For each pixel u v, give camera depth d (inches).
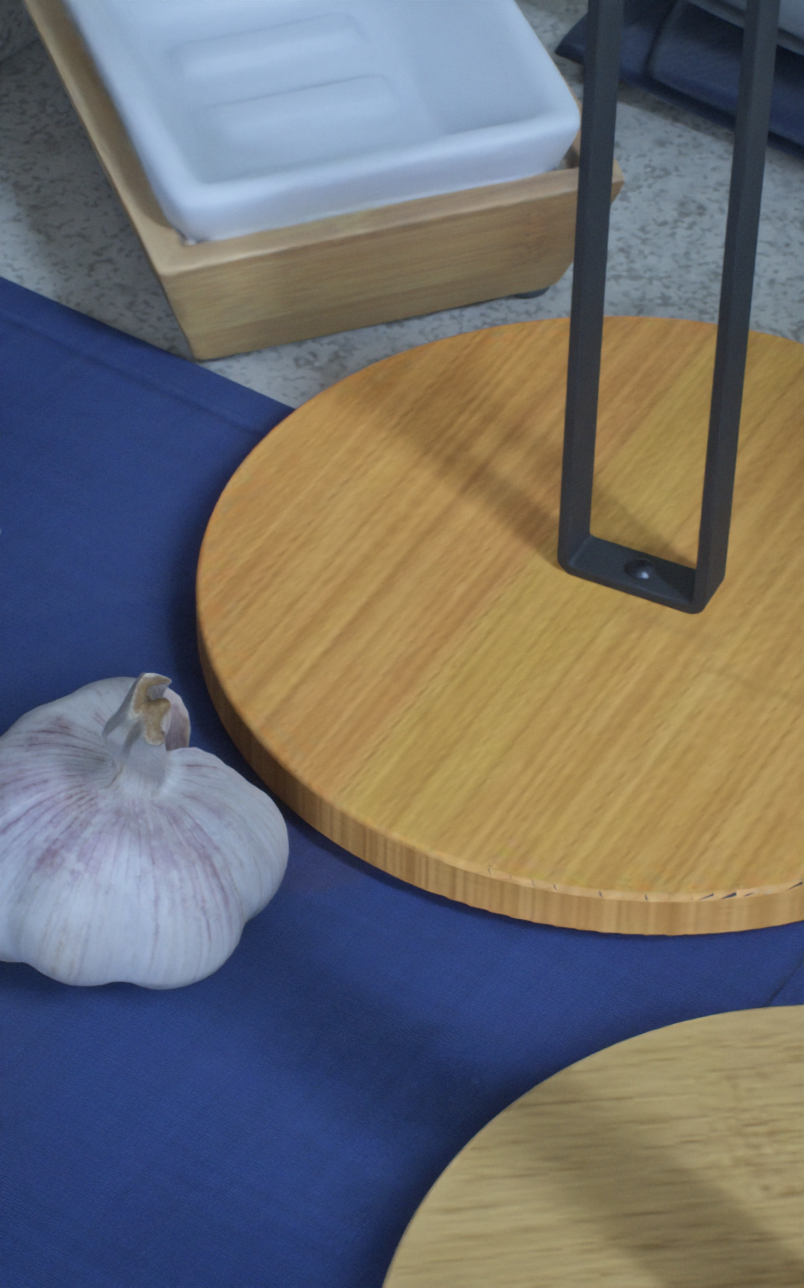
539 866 25.42
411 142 29.23
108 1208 24.05
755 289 30.98
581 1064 24.02
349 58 31.82
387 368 29.48
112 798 24.59
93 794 24.57
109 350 30.26
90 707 25.09
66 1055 24.96
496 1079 24.80
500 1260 22.91
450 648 27.05
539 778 26.06
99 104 30.39
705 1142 23.58
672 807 25.87
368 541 27.92
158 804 24.65
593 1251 22.97
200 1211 24.03
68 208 31.80
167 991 25.36
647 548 27.91
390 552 27.83
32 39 33.43
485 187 29.61
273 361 30.34
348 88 31.32
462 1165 23.43
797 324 30.65
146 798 24.64
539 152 29.53
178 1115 24.59
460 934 25.72
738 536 28.02
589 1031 25.09
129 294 30.97
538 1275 22.84
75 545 28.58
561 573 27.68
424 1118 24.56
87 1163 24.31
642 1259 22.93
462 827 25.69
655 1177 23.38
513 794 25.94
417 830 25.66
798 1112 23.76
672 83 32.20
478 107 30.56
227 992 25.35
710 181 32.04
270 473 28.50
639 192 31.94
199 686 27.47
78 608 28.08
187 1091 24.73
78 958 24.43
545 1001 25.28
